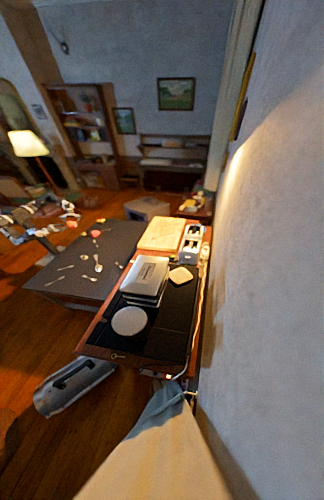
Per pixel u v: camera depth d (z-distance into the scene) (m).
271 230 0.280
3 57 2.633
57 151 3.686
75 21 2.457
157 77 2.780
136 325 0.448
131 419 1.169
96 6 2.318
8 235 1.213
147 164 3.679
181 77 2.729
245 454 0.216
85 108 3.173
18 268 2.272
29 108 3.164
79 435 1.110
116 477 0.274
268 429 0.181
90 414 1.187
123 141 3.728
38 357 1.458
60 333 1.615
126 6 2.276
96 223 1.939
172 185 4.193
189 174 3.877
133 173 4.339
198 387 0.642
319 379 0.132
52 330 1.637
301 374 0.152
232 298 0.430
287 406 0.161
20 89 2.941
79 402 1.235
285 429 0.157
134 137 3.621
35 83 2.842
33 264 2.333
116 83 2.945
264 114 0.501
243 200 0.541
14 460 1.029
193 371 0.689
